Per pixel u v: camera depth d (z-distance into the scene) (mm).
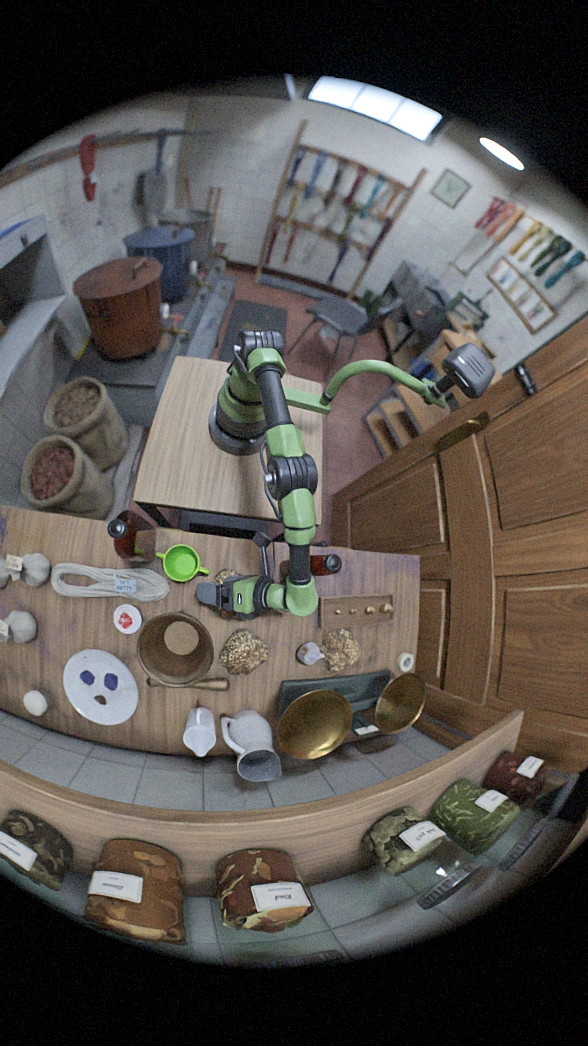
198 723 428
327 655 588
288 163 830
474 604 584
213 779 411
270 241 1657
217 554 598
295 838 162
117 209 617
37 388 788
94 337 874
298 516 338
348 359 2072
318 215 1384
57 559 493
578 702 209
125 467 1300
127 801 275
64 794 122
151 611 531
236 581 430
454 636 627
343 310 1557
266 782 420
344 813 183
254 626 582
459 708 523
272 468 341
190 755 489
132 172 449
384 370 423
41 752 298
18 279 346
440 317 1432
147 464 583
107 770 344
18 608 434
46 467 818
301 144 613
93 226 565
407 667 637
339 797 203
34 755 276
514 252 702
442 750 468
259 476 648
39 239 253
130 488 1360
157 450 596
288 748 410
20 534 472
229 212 1377
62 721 398
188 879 110
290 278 2171
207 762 472
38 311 455
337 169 812
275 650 581
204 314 1587
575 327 232
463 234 1123
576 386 288
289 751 405
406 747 524
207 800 338
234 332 1821
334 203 1170
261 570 616
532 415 432
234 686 538
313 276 2117
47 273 383
